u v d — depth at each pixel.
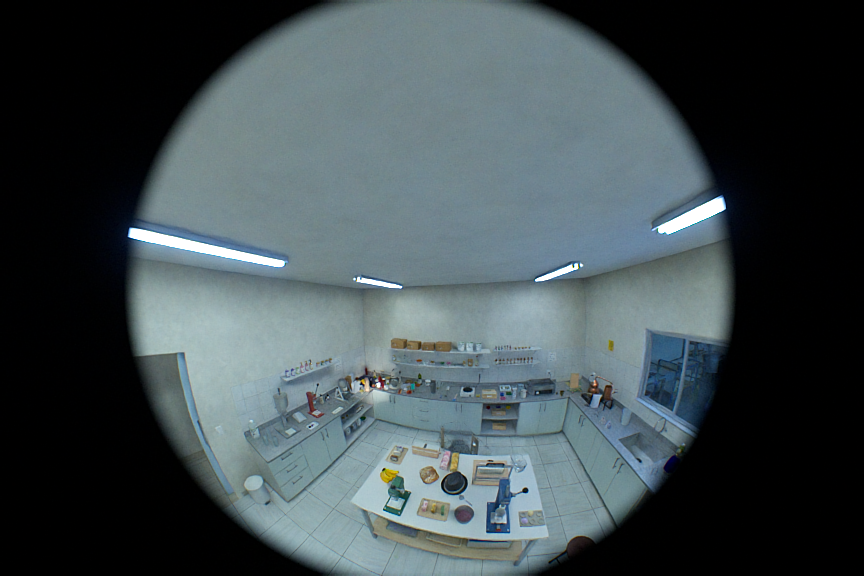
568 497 0.869
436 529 0.568
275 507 0.660
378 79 0.161
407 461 1.317
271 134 0.202
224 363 1.087
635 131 0.145
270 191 0.378
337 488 1.272
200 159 0.152
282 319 1.984
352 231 0.788
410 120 0.255
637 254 0.981
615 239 0.758
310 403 1.957
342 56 0.109
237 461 0.768
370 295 3.955
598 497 0.666
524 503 0.676
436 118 0.252
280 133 0.210
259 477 0.833
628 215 0.472
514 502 0.712
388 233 0.850
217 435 0.711
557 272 1.764
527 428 2.242
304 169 0.338
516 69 0.133
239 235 0.589
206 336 0.943
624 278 1.617
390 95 0.195
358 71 0.140
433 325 3.494
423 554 0.551
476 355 3.205
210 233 0.474
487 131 0.276
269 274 1.646
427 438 2.558
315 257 1.168
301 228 0.674
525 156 0.333
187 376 0.682
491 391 2.797
